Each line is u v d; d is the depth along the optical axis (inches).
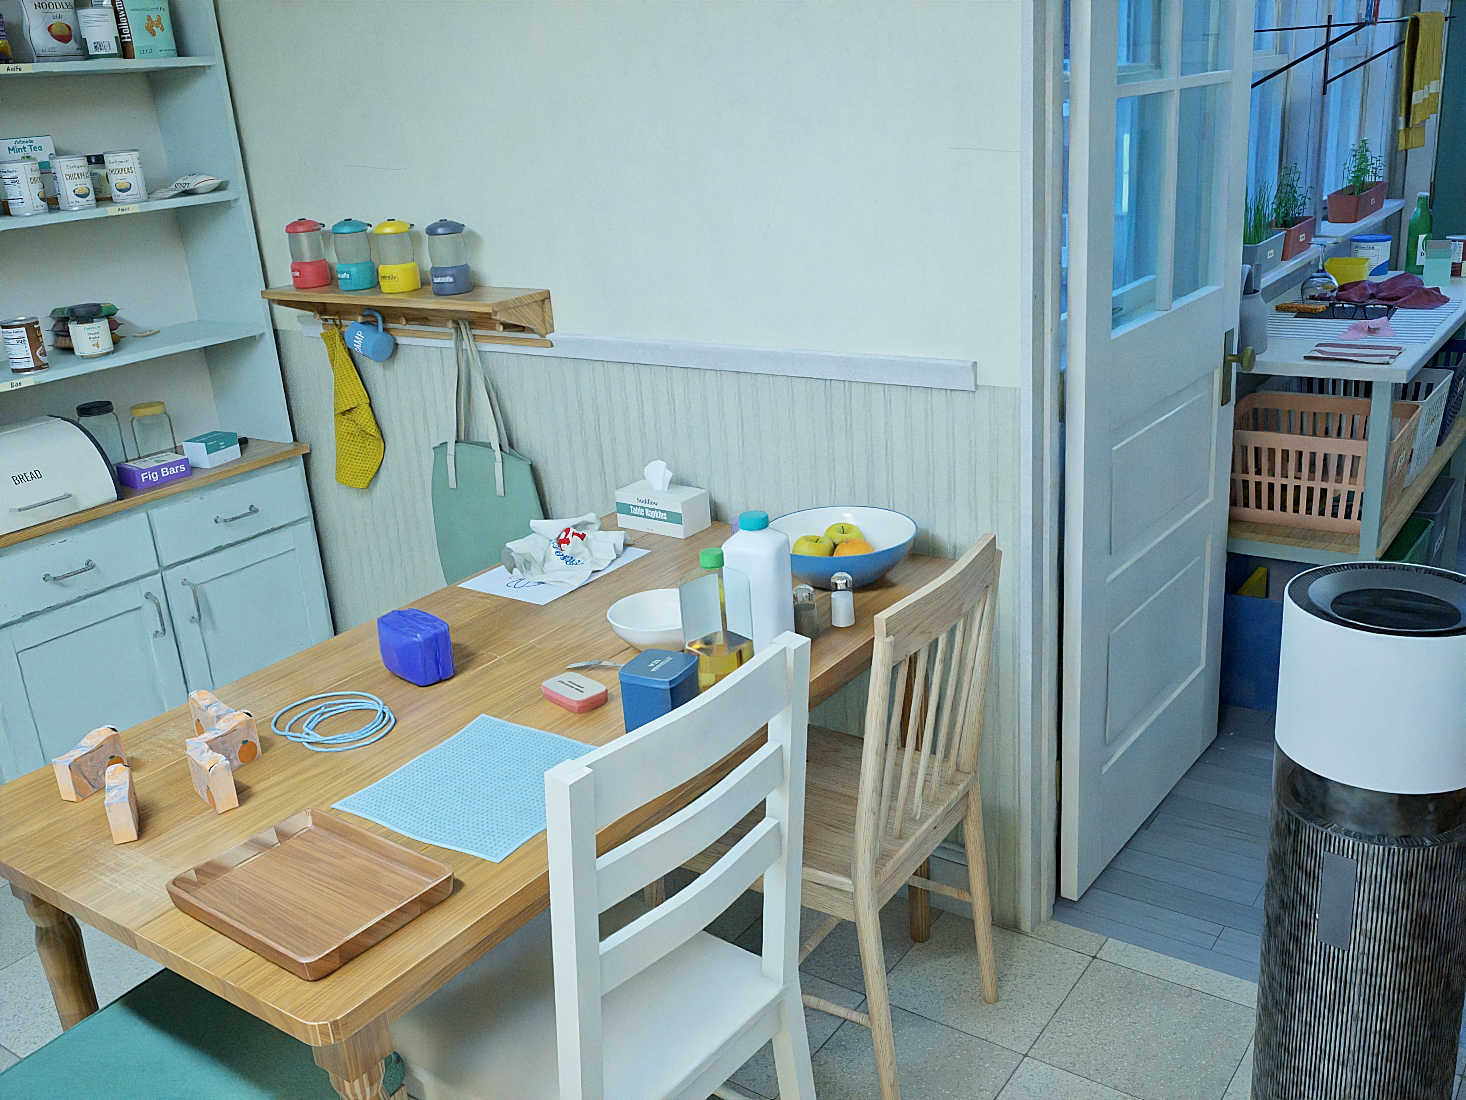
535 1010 69.32
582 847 53.44
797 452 100.49
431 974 55.39
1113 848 109.10
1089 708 100.33
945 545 95.49
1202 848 110.72
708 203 98.25
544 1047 66.61
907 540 88.25
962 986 96.41
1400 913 61.96
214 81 123.33
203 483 124.61
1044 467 91.19
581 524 100.78
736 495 105.16
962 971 97.98
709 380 103.21
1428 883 61.54
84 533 116.44
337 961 54.27
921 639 75.20
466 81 108.19
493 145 108.62
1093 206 87.78
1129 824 111.32
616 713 74.81
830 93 89.85
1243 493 128.70
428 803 66.70
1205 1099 84.58
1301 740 62.56
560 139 104.42
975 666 86.34
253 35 121.23
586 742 71.78
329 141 119.72
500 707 76.52
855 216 91.60
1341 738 60.60
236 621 130.36
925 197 88.18
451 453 118.96
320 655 85.47
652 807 66.28
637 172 101.10
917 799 83.44
